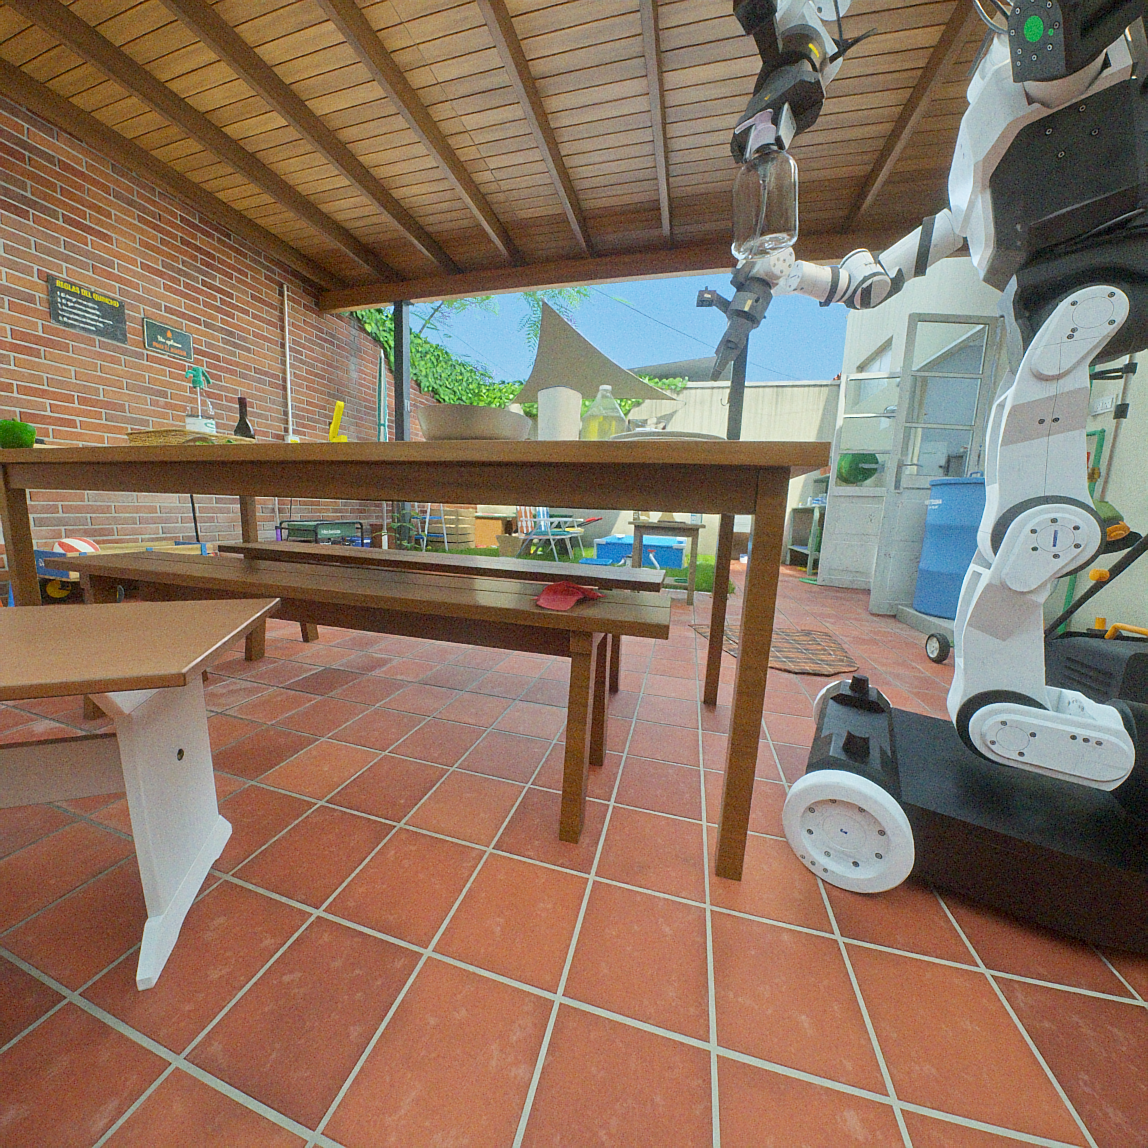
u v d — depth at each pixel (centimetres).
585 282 327.7
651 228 304.2
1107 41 50.0
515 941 61.3
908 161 231.1
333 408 417.5
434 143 223.4
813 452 57.7
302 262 349.0
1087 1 47.5
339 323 415.0
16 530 118.1
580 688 79.6
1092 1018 51.8
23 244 209.5
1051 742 67.7
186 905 61.0
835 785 70.9
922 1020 52.1
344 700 134.8
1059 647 139.1
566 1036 49.8
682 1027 51.2
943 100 194.0
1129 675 116.7
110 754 57.4
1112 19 48.5
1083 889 58.2
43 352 222.1
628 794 95.5
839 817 72.6
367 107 213.9
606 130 224.1
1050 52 52.1
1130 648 120.0
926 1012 53.0
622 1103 43.9
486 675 160.1
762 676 67.3
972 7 144.5
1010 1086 45.2
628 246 326.4
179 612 66.6
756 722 68.6
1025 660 72.2
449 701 137.5
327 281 374.7
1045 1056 47.9
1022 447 69.8
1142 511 167.0
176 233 276.4
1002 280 74.5
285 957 57.0
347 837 79.1
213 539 318.8
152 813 54.0
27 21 166.9
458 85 201.2
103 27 171.6
